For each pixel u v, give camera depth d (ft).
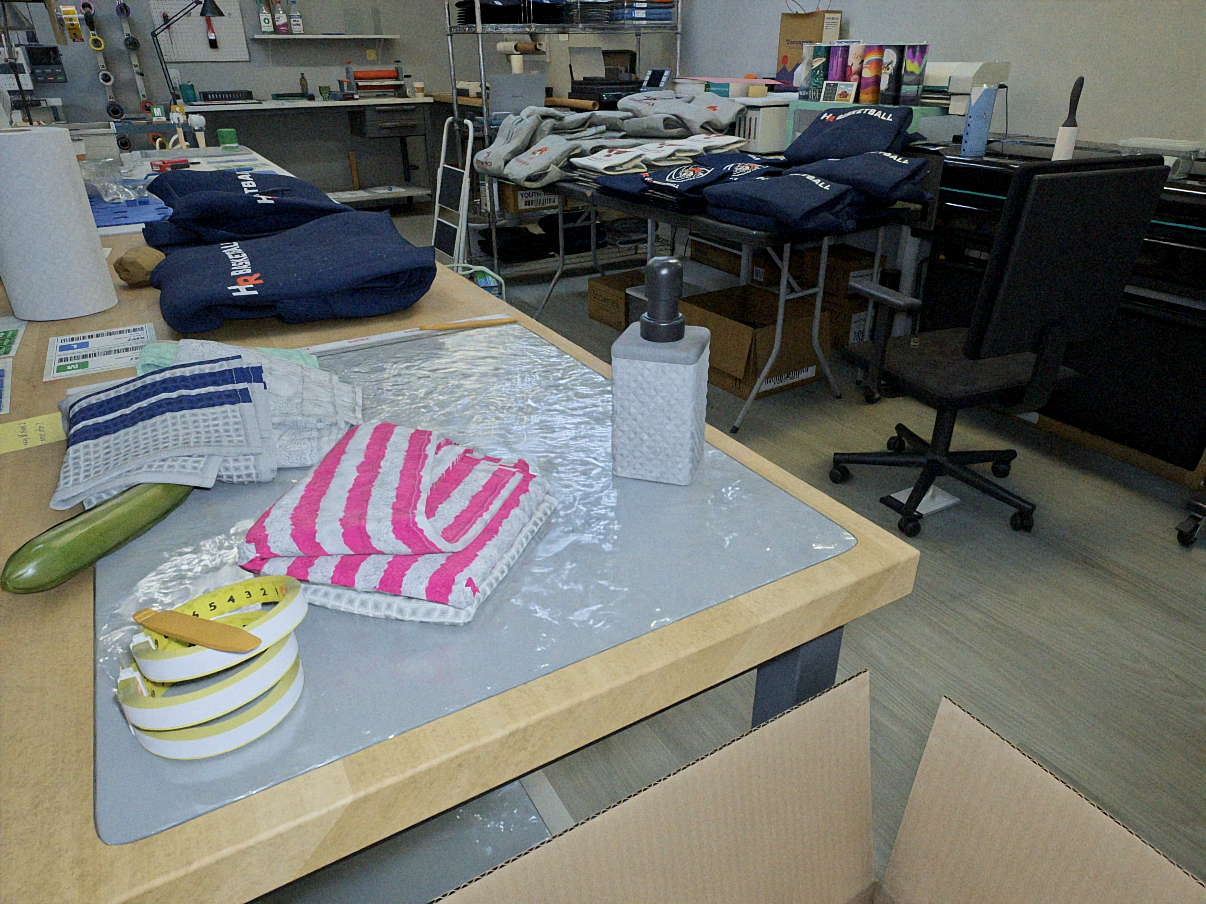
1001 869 1.788
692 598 1.651
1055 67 9.192
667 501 2.006
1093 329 6.371
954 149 8.506
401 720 1.357
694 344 1.959
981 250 8.395
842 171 7.755
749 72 13.531
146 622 1.378
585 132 11.672
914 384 6.697
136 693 1.262
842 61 9.827
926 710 5.267
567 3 13.611
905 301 6.338
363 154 22.012
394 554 1.590
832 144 8.678
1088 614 6.141
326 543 1.541
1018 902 1.762
